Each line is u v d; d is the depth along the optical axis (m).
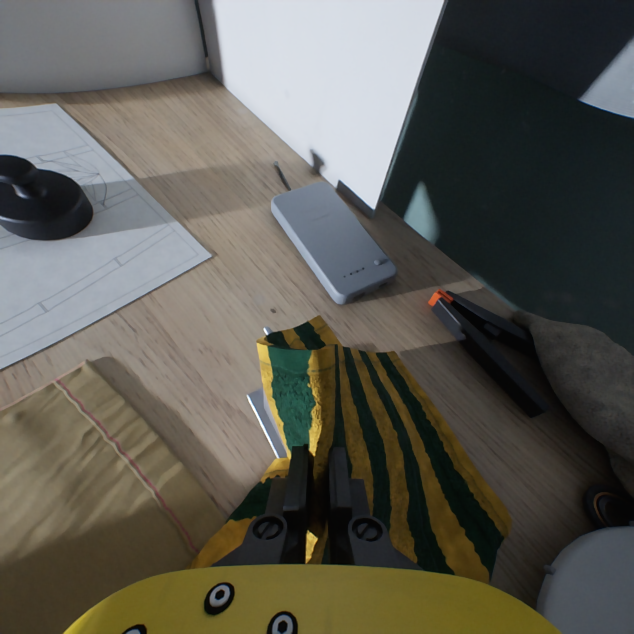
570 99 0.567
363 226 0.380
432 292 0.366
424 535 0.240
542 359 0.315
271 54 0.398
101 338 0.305
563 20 0.374
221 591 0.081
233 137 0.449
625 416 0.281
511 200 0.688
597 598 0.237
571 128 0.579
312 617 0.077
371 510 0.201
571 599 0.234
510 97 0.613
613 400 0.289
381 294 0.358
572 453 0.301
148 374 0.294
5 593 0.230
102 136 0.421
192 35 0.470
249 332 0.321
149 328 0.313
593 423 0.287
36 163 0.388
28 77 0.426
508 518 0.260
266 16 0.379
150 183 0.396
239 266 0.356
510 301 0.802
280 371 0.164
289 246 0.376
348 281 0.341
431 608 0.080
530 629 0.081
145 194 0.387
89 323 0.309
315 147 0.418
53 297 0.318
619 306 0.658
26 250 0.338
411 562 0.114
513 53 0.398
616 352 0.303
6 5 0.398
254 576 0.085
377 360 0.289
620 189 0.577
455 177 0.746
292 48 0.371
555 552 0.267
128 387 0.287
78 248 0.345
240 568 0.087
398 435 0.241
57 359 0.293
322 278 0.346
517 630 0.080
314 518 0.153
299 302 0.343
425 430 0.283
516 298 0.788
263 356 0.171
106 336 0.306
